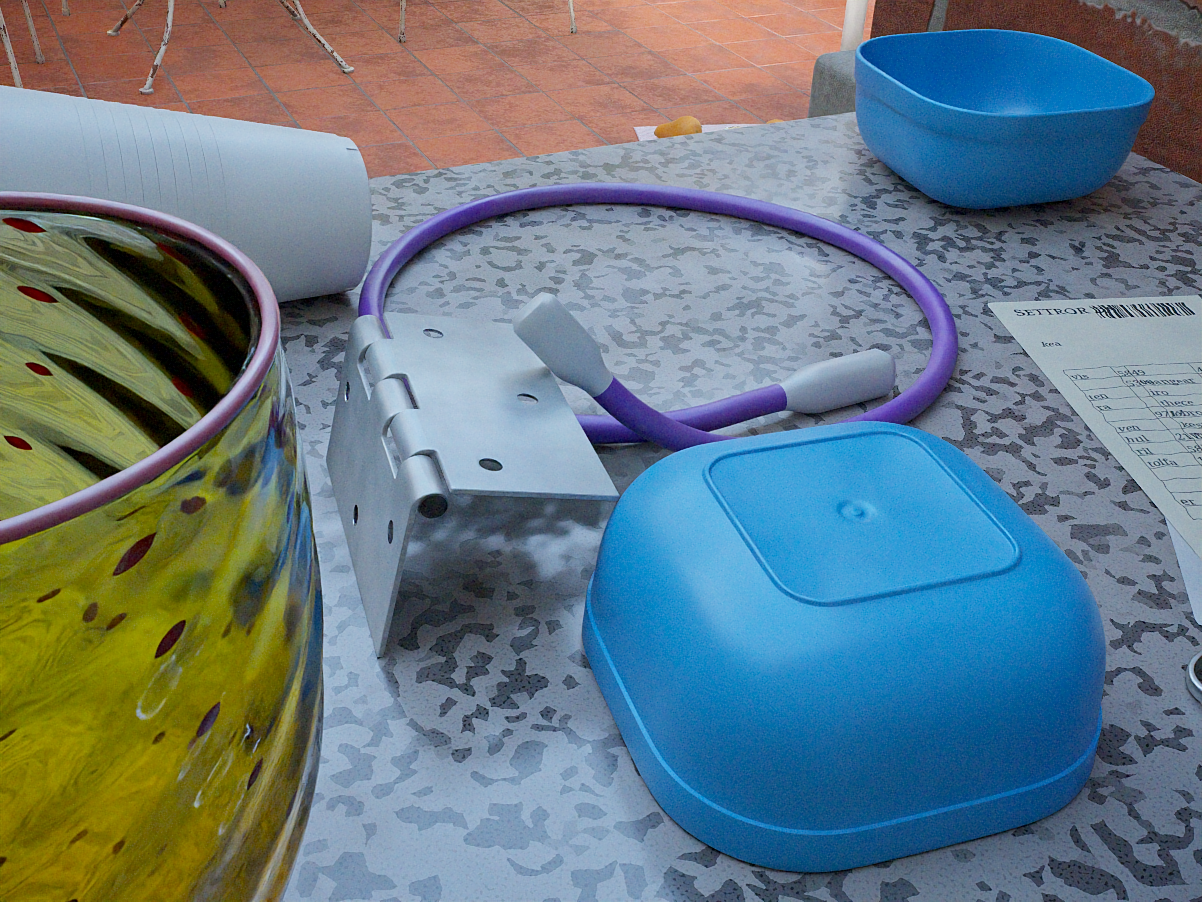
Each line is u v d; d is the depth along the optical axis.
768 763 0.238
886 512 0.268
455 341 0.332
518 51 3.445
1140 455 0.370
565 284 0.447
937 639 0.242
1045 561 0.258
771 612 0.243
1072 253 0.483
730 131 0.576
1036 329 0.432
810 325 0.430
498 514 0.337
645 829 0.255
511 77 3.268
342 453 0.336
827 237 0.478
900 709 0.237
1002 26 0.662
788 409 0.377
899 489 0.275
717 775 0.245
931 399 0.384
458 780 0.264
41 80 3.123
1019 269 0.470
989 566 0.254
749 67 3.409
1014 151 0.479
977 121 0.472
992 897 0.245
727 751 0.241
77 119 0.367
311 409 0.376
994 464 0.366
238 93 3.099
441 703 0.282
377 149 2.839
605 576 0.281
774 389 0.374
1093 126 0.481
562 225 0.487
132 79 3.157
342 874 0.244
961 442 0.374
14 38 3.379
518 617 0.305
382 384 0.308
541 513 0.338
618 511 0.284
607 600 0.280
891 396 0.394
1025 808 0.256
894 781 0.241
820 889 0.245
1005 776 0.251
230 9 3.663
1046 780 0.256
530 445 0.296
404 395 0.305
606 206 0.503
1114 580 0.325
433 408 0.300
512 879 0.245
